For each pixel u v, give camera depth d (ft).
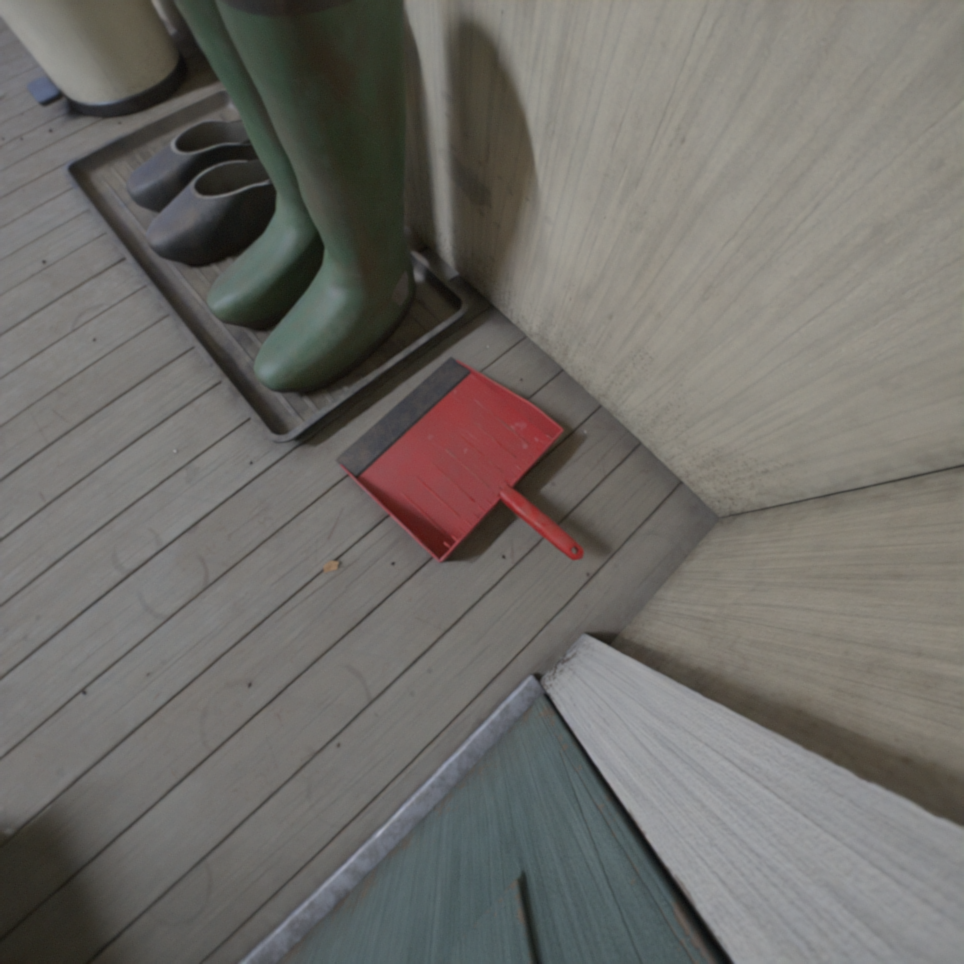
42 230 1.824
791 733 0.591
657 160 0.813
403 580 1.441
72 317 1.682
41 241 1.801
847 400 0.848
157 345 1.661
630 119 0.794
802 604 0.805
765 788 0.468
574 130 0.907
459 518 1.509
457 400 1.652
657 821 0.547
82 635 1.311
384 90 0.843
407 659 1.362
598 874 0.570
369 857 1.154
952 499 0.696
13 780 1.160
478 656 1.382
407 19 1.020
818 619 0.737
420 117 1.271
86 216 1.861
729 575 1.136
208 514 1.473
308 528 1.473
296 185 1.303
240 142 1.896
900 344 0.696
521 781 0.954
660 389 1.315
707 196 0.788
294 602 1.394
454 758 1.252
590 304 1.294
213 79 2.234
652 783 0.615
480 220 1.425
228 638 1.343
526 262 1.395
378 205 1.121
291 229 1.458
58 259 1.773
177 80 2.160
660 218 0.902
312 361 1.461
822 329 0.791
